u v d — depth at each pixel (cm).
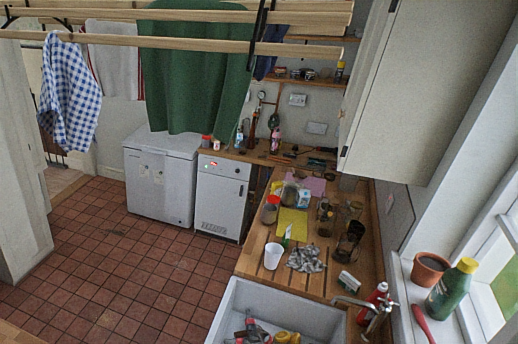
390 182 172.9
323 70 247.0
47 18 147.8
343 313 140.4
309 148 267.7
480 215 112.1
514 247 95.6
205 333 231.9
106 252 303.2
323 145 266.3
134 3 106.5
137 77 142.9
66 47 102.6
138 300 256.9
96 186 401.0
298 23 80.9
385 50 110.2
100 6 112.1
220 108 109.2
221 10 87.6
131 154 307.1
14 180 242.4
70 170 436.1
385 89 115.8
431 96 111.0
